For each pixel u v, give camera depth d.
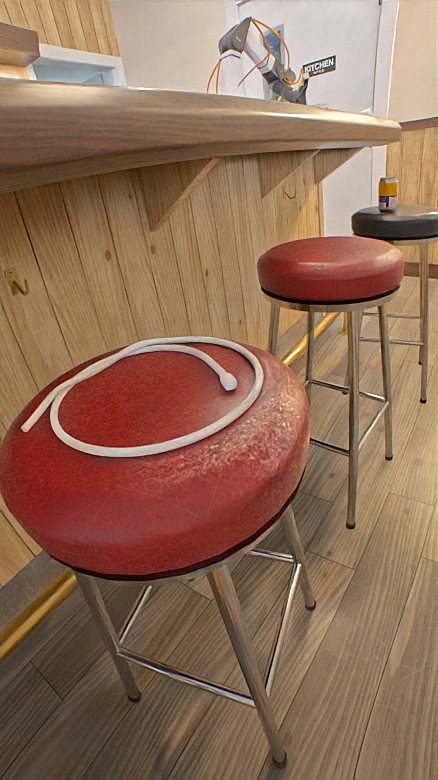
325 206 2.974
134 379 0.440
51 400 0.410
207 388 0.398
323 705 0.697
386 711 0.670
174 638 0.870
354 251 0.801
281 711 0.700
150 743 0.683
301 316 2.065
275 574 0.985
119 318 1.043
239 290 1.504
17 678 0.818
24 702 0.772
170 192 0.936
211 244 1.293
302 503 1.179
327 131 0.922
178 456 0.314
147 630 0.896
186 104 0.517
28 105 0.342
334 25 2.241
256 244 1.529
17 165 0.352
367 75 2.284
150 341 0.495
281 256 0.836
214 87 2.897
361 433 1.410
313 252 0.833
